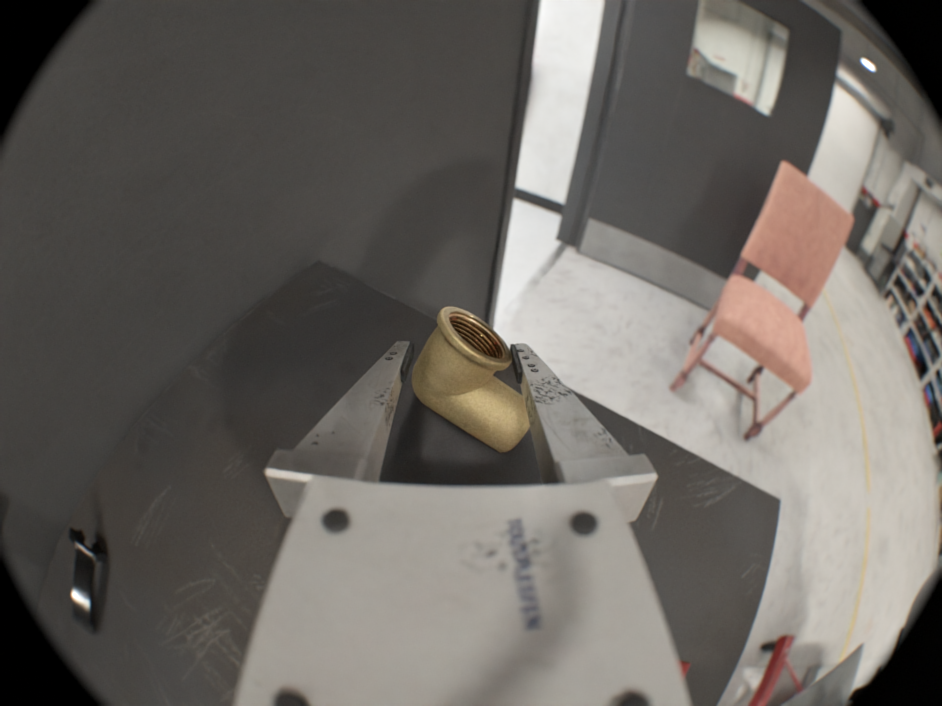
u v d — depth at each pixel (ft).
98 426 0.647
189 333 0.977
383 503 0.235
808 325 6.347
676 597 0.621
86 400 0.585
